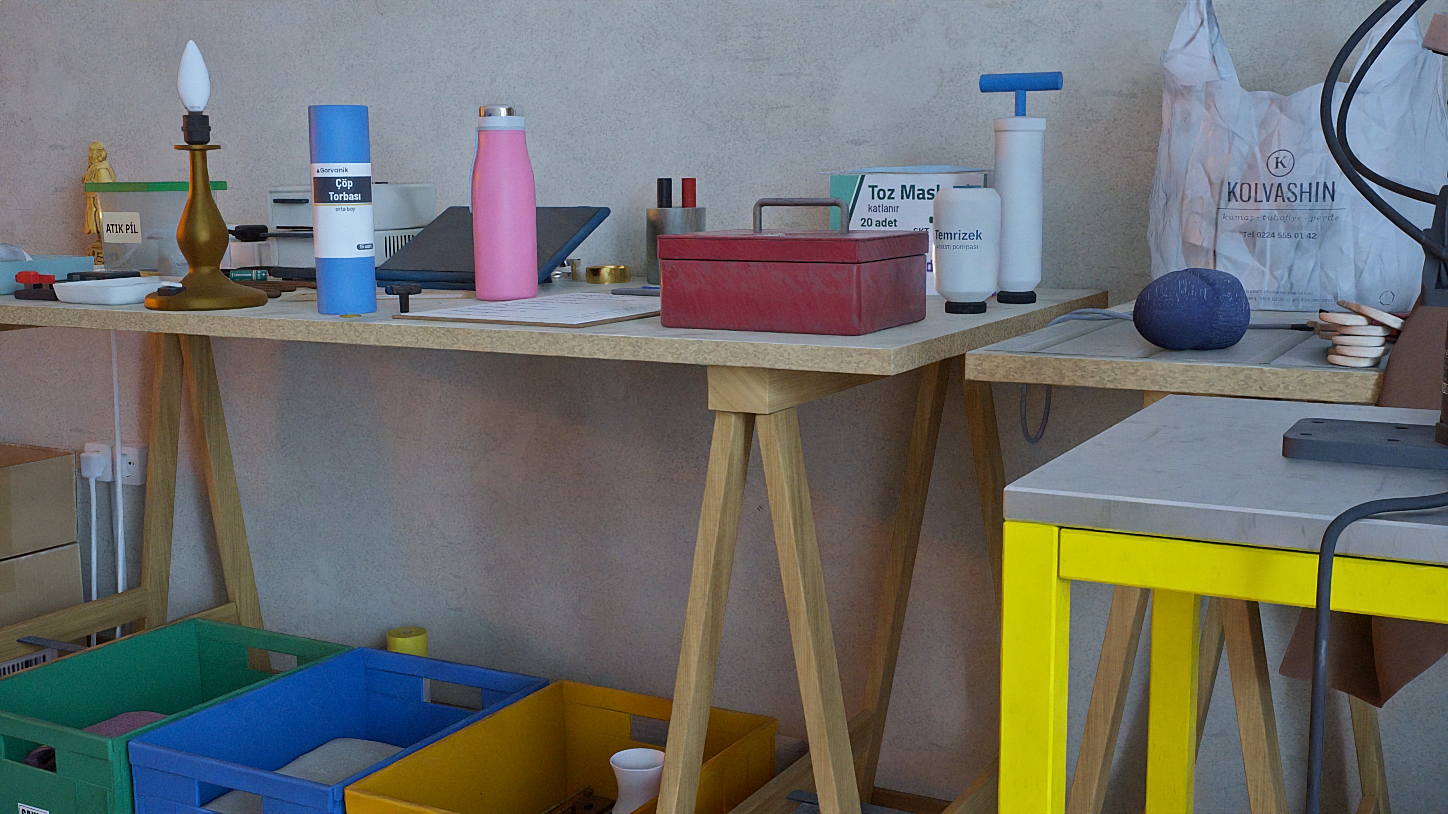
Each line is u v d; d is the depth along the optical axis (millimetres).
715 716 1916
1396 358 1084
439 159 2312
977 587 1993
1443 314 1091
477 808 1882
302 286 2002
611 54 2146
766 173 2056
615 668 2285
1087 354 1205
